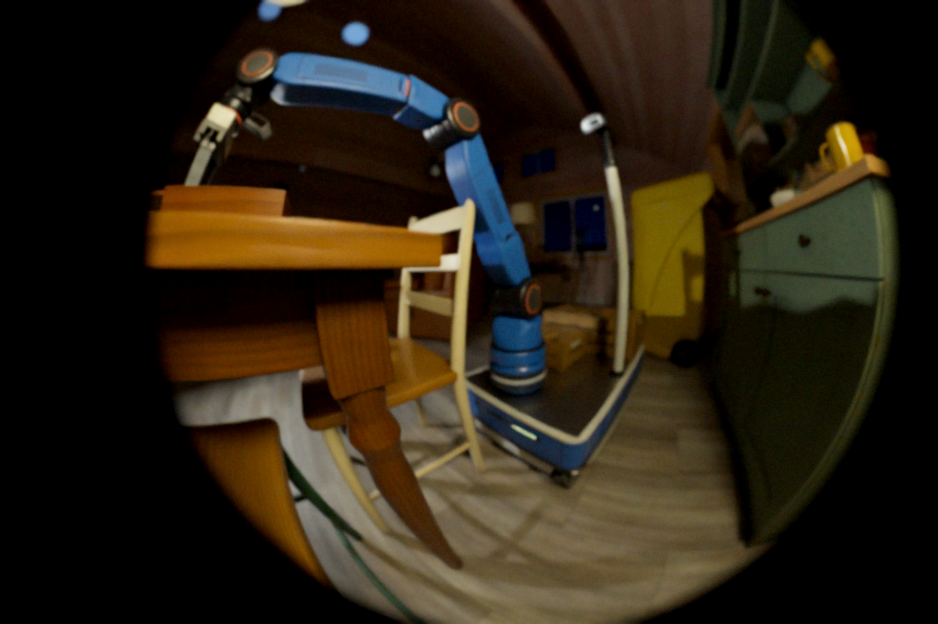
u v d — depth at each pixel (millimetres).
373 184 4180
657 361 1266
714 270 1211
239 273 66
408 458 510
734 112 654
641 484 381
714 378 734
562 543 228
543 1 900
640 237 1482
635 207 1512
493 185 565
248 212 81
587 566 141
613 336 891
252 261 55
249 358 64
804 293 209
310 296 120
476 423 686
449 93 3198
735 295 654
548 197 4008
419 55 2195
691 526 153
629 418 747
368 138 3135
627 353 839
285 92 136
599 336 937
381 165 3801
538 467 482
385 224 5269
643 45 999
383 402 156
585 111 2175
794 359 208
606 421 532
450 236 1852
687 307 1142
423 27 1464
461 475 480
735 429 372
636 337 865
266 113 1259
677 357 1136
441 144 482
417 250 155
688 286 1144
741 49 273
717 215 1279
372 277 154
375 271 156
